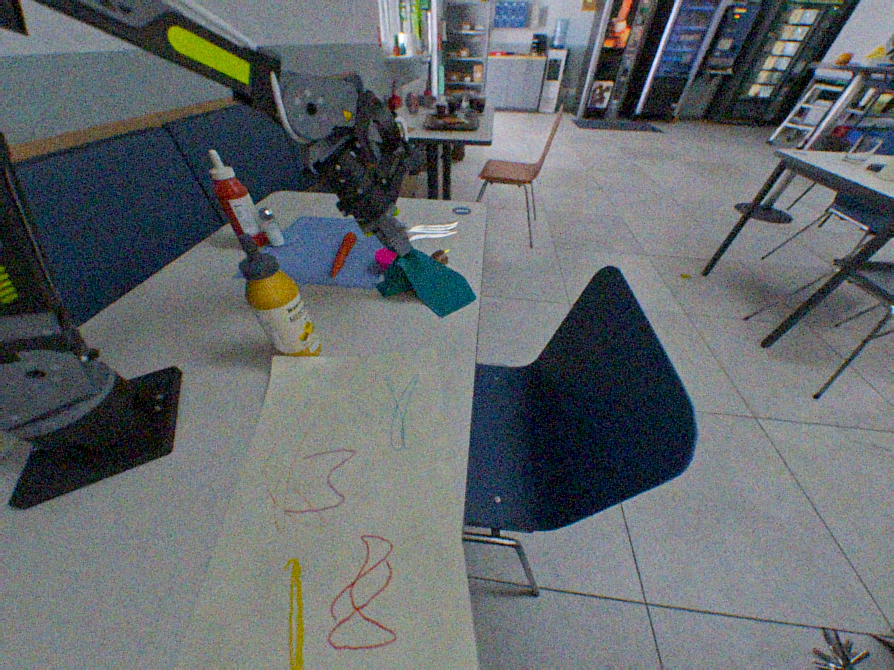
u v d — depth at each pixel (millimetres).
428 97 2300
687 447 323
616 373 472
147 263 917
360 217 425
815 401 1284
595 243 2267
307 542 298
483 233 777
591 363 549
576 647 752
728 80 5637
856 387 1340
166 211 964
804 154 1422
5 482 331
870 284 1175
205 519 311
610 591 831
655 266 2048
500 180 1990
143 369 449
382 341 497
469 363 466
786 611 800
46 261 277
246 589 271
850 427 1198
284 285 378
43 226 692
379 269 648
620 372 463
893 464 1089
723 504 992
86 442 324
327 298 577
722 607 807
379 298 579
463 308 561
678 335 1568
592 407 515
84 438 321
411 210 874
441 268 551
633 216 2630
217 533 302
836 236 2428
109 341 489
